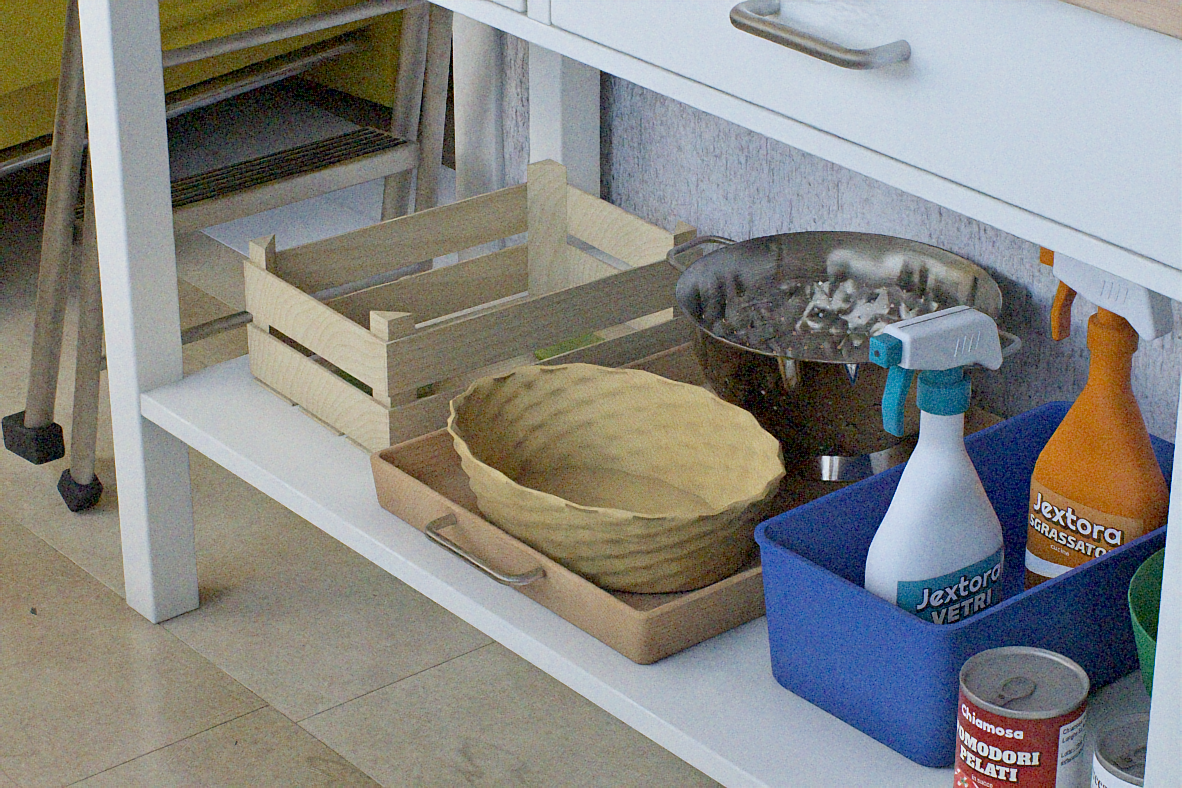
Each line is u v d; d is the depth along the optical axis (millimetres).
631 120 2541
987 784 1718
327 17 2485
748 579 1977
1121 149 1440
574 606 1984
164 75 3166
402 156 2643
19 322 2969
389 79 3441
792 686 1910
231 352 2902
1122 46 1421
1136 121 1428
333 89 3593
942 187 1550
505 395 2163
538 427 2180
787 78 1619
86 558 2523
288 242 3155
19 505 2611
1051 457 1955
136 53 2222
